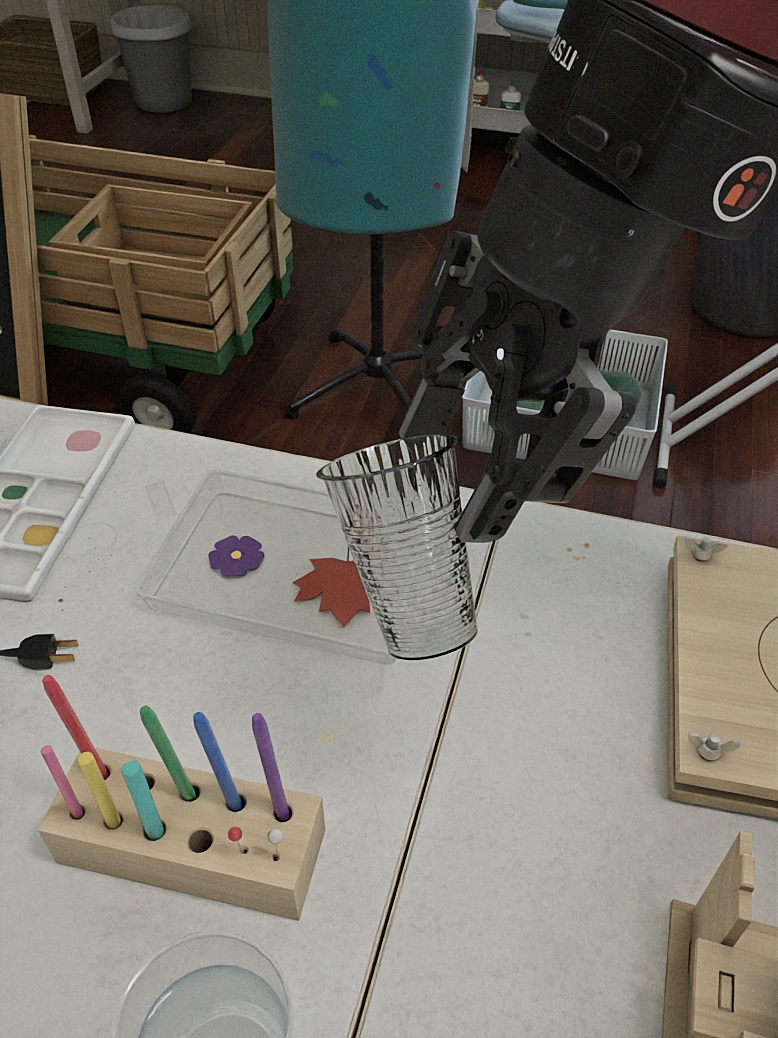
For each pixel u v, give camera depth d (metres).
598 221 0.336
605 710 0.622
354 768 0.590
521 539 0.733
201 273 1.806
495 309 0.400
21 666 0.645
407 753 0.598
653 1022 0.486
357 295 2.585
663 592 0.695
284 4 1.563
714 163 0.296
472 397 2.146
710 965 0.436
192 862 0.503
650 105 0.301
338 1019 0.486
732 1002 0.427
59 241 1.967
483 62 3.308
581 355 0.373
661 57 0.296
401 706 0.623
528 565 0.714
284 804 0.516
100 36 3.623
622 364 2.254
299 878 0.503
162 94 3.422
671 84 0.293
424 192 1.728
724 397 2.266
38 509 0.736
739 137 0.291
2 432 0.824
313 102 1.612
